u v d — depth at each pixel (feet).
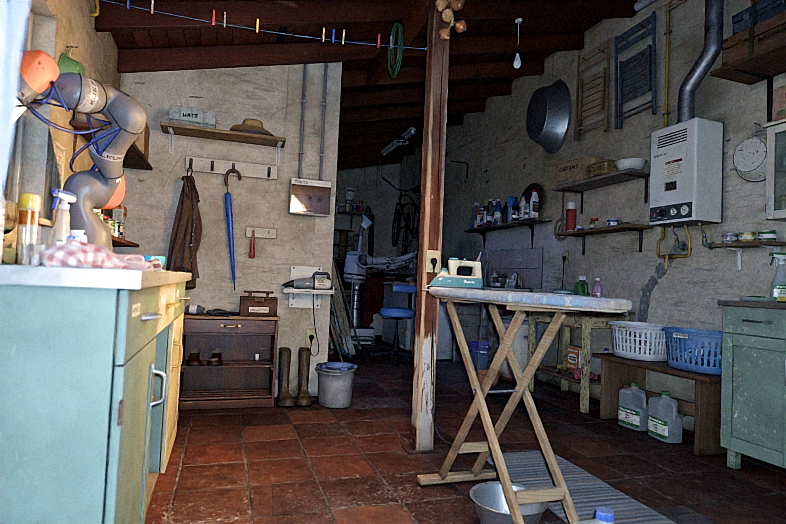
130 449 3.962
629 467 8.433
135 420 4.124
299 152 12.498
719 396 9.372
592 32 14.615
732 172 10.298
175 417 7.937
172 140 11.639
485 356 16.802
